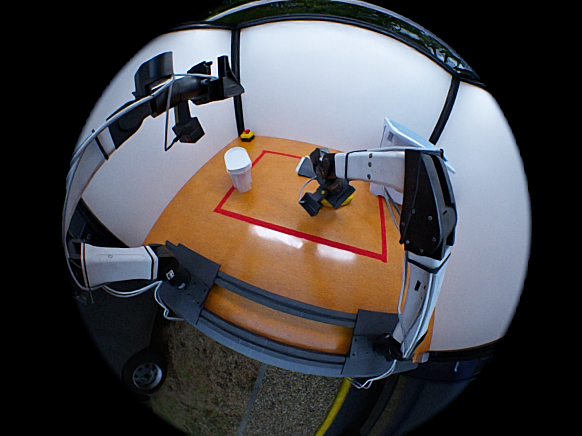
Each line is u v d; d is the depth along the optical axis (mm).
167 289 303
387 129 415
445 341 199
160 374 359
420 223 127
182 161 538
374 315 320
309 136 834
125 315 292
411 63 211
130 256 143
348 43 267
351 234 514
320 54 372
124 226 293
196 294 308
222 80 146
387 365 228
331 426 340
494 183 127
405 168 129
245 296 340
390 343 193
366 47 254
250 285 358
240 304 361
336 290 404
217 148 757
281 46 351
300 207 564
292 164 718
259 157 742
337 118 681
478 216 228
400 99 435
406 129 470
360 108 583
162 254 224
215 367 693
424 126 480
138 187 333
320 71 464
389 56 246
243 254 445
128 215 309
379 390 576
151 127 279
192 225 484
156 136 327
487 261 154
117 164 191
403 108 469
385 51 228
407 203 140
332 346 310
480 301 131
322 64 424
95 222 125
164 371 429
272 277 414
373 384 636
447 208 117
